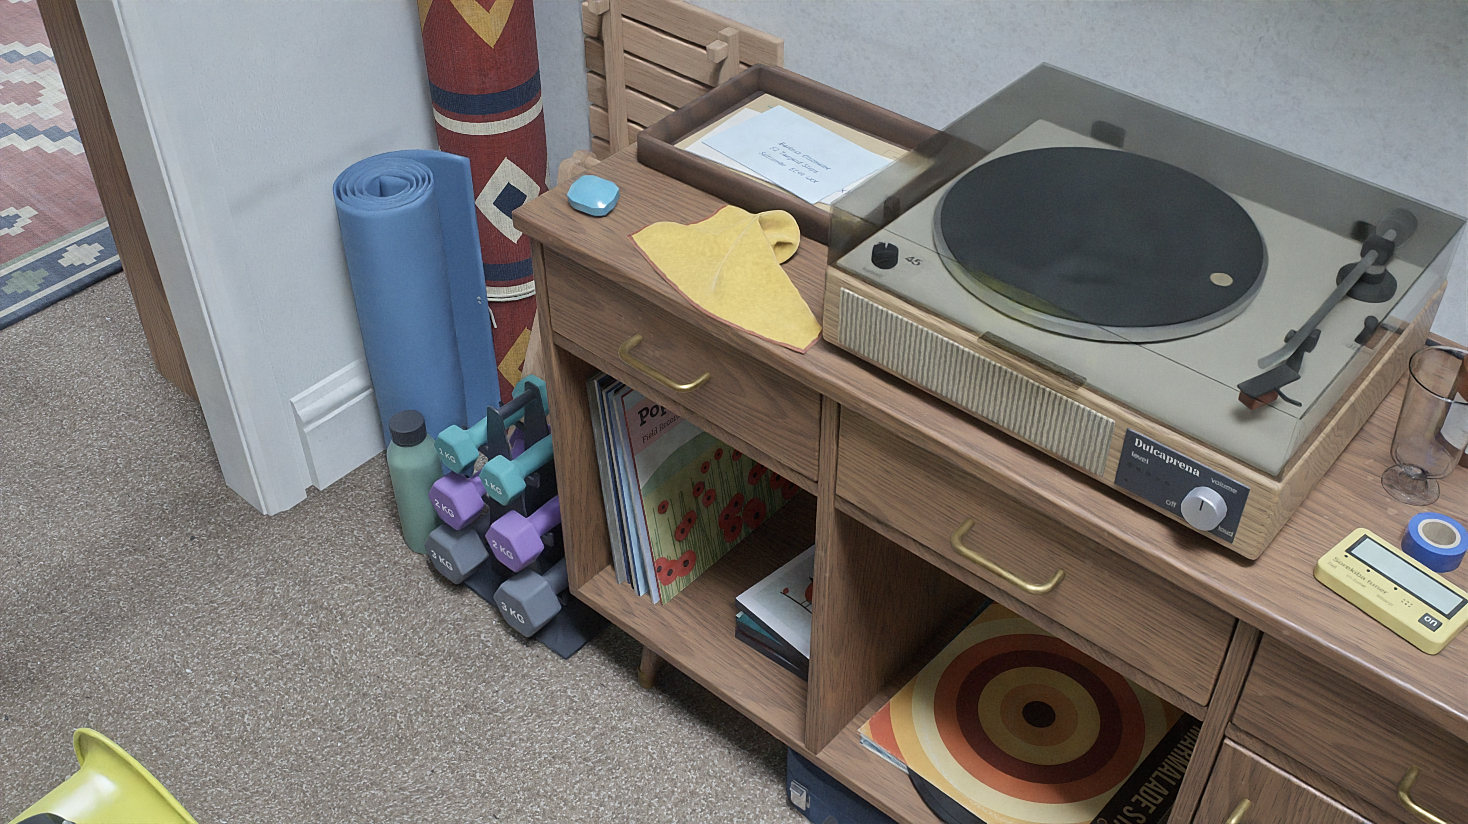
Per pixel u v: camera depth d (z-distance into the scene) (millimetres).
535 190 1994
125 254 2200
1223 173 1379
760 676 1681
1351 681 1022
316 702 1859
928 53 1548
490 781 1768
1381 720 1021
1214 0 1295
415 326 1941
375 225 1827
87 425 2275
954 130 1578
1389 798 1053
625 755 1798
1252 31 1285
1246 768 1141
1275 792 1132
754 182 1404
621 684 1883
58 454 2223
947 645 1701
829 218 1358
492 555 1995
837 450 1297
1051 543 1163
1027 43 1456
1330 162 1298
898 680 1676
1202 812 1204
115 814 1277
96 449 2232
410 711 1849
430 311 1942
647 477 1661
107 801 1289
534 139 1949
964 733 1604
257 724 1832
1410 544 1061
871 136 1531
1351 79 1245
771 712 1642
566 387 1585
